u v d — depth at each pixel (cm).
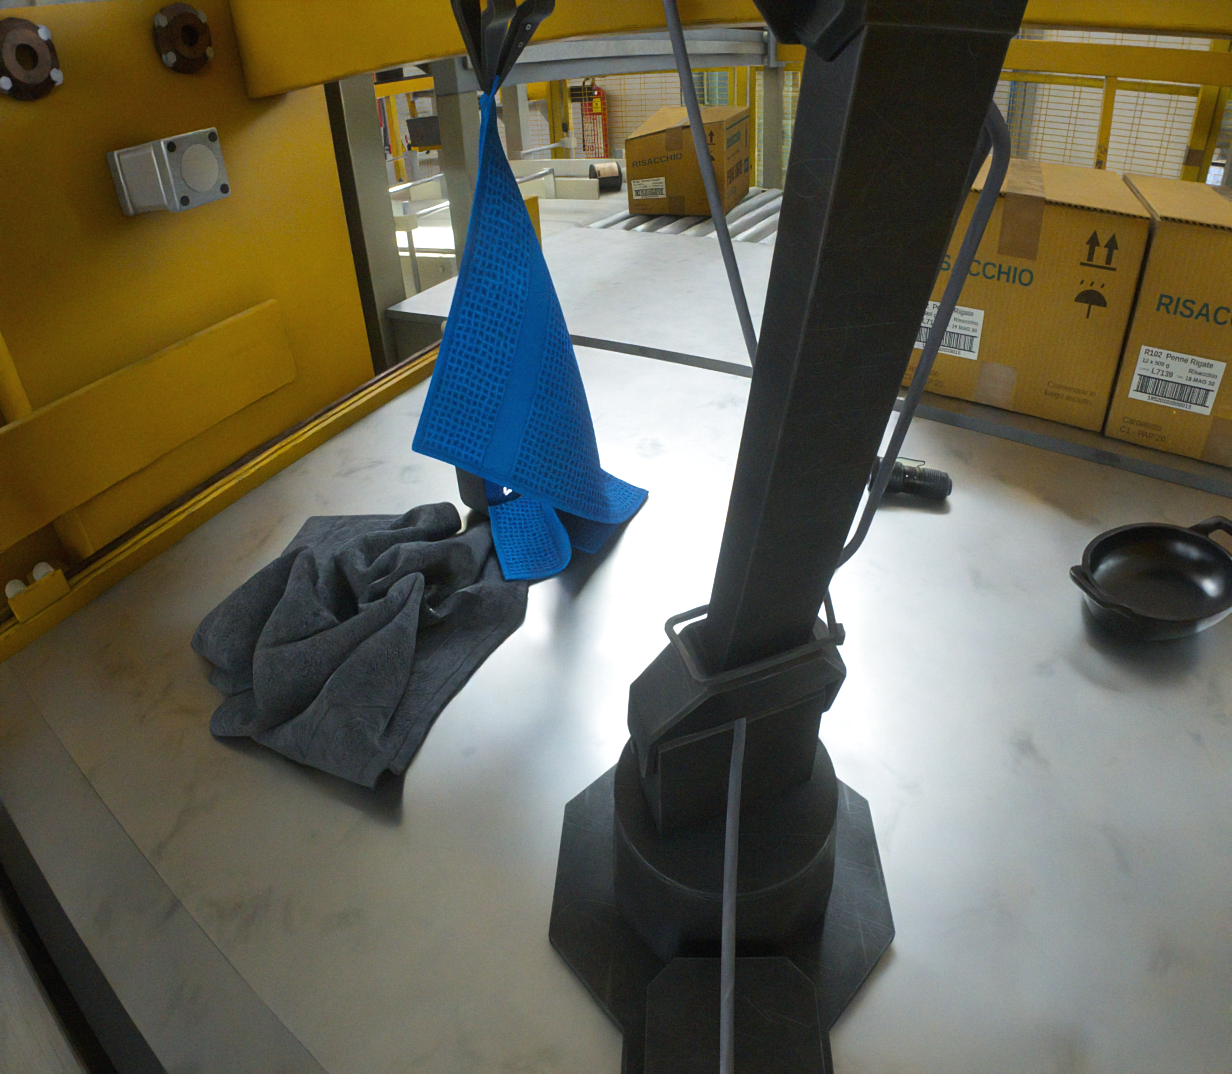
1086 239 70.5
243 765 48.5
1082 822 39.6
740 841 32.8
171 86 70.9
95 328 70.4
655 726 28.7
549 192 207.4
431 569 61.3
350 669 49.0
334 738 45.2
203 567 69.6
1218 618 48.2
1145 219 66.2
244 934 38.0
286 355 89.5
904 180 14.2
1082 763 43.0
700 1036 28.1
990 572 60.1
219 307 83.9
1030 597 56.9
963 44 12.2
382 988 35.6
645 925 35.3
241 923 38.6
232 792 46.5
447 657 56.4
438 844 43.1
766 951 32.7
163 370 74.5
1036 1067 29.4
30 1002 46.0
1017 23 12.1
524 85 275.5
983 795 42.3
